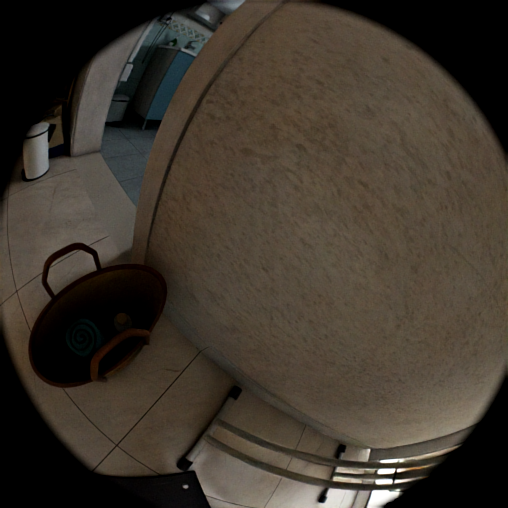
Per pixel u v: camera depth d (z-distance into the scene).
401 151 0.131
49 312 0.170
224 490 0.256
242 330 0.400
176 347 0.526
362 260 0.212
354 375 0.317
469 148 0.077
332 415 0.461
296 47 0.107
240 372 0.518
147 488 0.145
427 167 0.123
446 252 0.148
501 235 0.085
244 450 0.405
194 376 0.502
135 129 1.058
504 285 0.095
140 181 0.815
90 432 0.180
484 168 0.073
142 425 0.302
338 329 0.279
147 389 0.386
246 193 0.241
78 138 0.489
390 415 0.342
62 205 0.438
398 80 0.084
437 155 0.109
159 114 1.072
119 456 0.185
